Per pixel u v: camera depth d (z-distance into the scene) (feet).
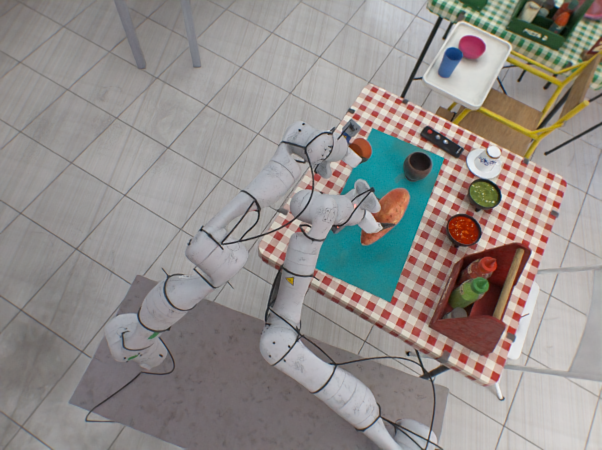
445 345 4.194
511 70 9.083
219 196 7.359
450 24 8.927
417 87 8.687
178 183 7.394
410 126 5.225
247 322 4.722
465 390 6.403
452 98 5.355
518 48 6.036
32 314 6.343
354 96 8.465
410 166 4.646
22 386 5.952
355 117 5.213
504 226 4.775
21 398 5.892
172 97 8.105
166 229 7.042
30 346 6.166
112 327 3.549
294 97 8.336
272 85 8.411
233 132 7.902
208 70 8.433
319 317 6.664
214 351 4.573
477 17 6.088
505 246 3.843
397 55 8.994
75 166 7.368
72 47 8.393
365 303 4.298
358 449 4.308
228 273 2.809
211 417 4.317
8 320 6.283
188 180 7.433
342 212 3.263
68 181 7.245
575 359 4.532
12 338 6.190
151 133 7.752
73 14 8.732
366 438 4.354
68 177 7.275
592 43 6.063
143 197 7.237
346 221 3.361
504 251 3.907
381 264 4.466
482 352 4.093
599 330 4.549
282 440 4.286
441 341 4.207
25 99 7.827
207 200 7.311
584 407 6.442
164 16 8.908
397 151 5.049
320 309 6.717
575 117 8.703
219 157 7.667
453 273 4.382
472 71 5.576
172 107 8.015
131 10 8.902
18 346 6.154
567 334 6.873
